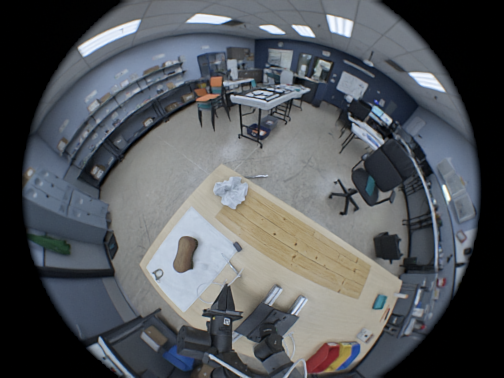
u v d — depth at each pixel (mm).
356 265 296
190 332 73
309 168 1490
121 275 607
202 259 343
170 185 1345
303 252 356
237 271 329
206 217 422
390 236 622
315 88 2333
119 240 870
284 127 1986
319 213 1176
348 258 320
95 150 799
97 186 1139
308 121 2214
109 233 872
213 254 355
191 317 211
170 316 522
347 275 282
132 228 1003
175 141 1827
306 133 1930
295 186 1346
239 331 180
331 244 361
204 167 1481
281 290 271
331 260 329
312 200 1256
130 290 539
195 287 286
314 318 206
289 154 1609
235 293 287
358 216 1126
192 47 1306
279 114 2287
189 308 234
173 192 1294
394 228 932
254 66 3719
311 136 1891
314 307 237
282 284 303
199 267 327
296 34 1119
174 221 407
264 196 468
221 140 1759
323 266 321
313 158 1592
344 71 1779
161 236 370
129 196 1242
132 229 996
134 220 1063
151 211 1152
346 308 195
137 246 898
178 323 490
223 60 2352
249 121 2068
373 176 811
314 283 292
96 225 571
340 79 2049
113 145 1462
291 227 404
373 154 743
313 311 227
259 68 3733
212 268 329
